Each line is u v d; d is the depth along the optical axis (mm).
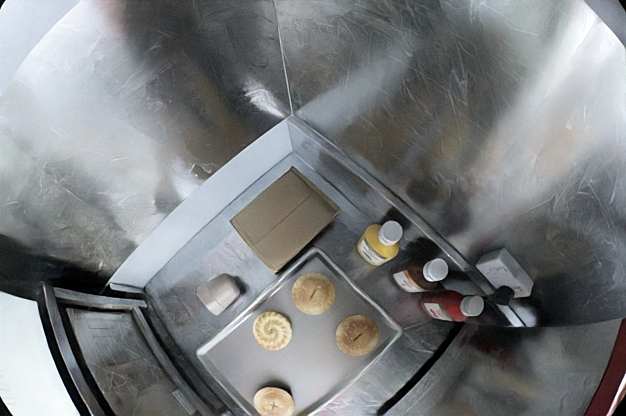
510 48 117
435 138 285
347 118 418
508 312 341
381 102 319
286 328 472
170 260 586
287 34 345
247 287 552
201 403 368
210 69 320
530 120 147
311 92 441
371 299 503
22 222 144
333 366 458
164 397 310
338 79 352
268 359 471
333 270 548
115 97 220
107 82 194
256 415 389
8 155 87
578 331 110
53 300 198
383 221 558
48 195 188
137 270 495
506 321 348
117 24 146
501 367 221
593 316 118
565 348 116
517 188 211
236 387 435
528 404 104
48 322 159
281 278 536
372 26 222
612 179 71
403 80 257
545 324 251
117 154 282
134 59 206
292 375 451
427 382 371
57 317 184
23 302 118
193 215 560
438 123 262
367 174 497
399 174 415
